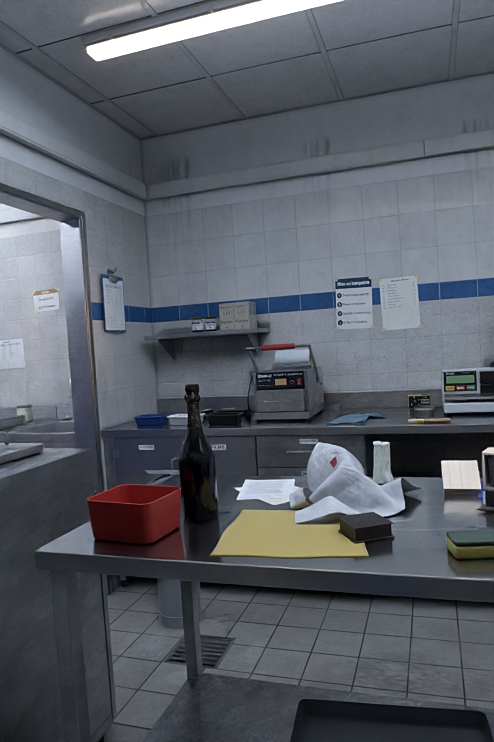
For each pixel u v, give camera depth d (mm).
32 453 1789
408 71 2954
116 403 3258
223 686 1747
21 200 2576
